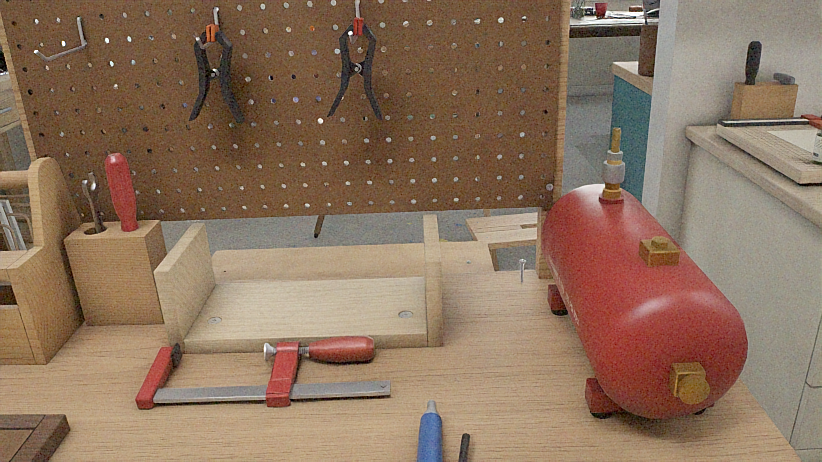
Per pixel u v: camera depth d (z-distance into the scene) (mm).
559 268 648
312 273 1228
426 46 703
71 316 740
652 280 509
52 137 746
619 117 2182
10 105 2381
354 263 1261
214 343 689
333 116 734
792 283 1209
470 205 775
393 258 1274
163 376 638
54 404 621
